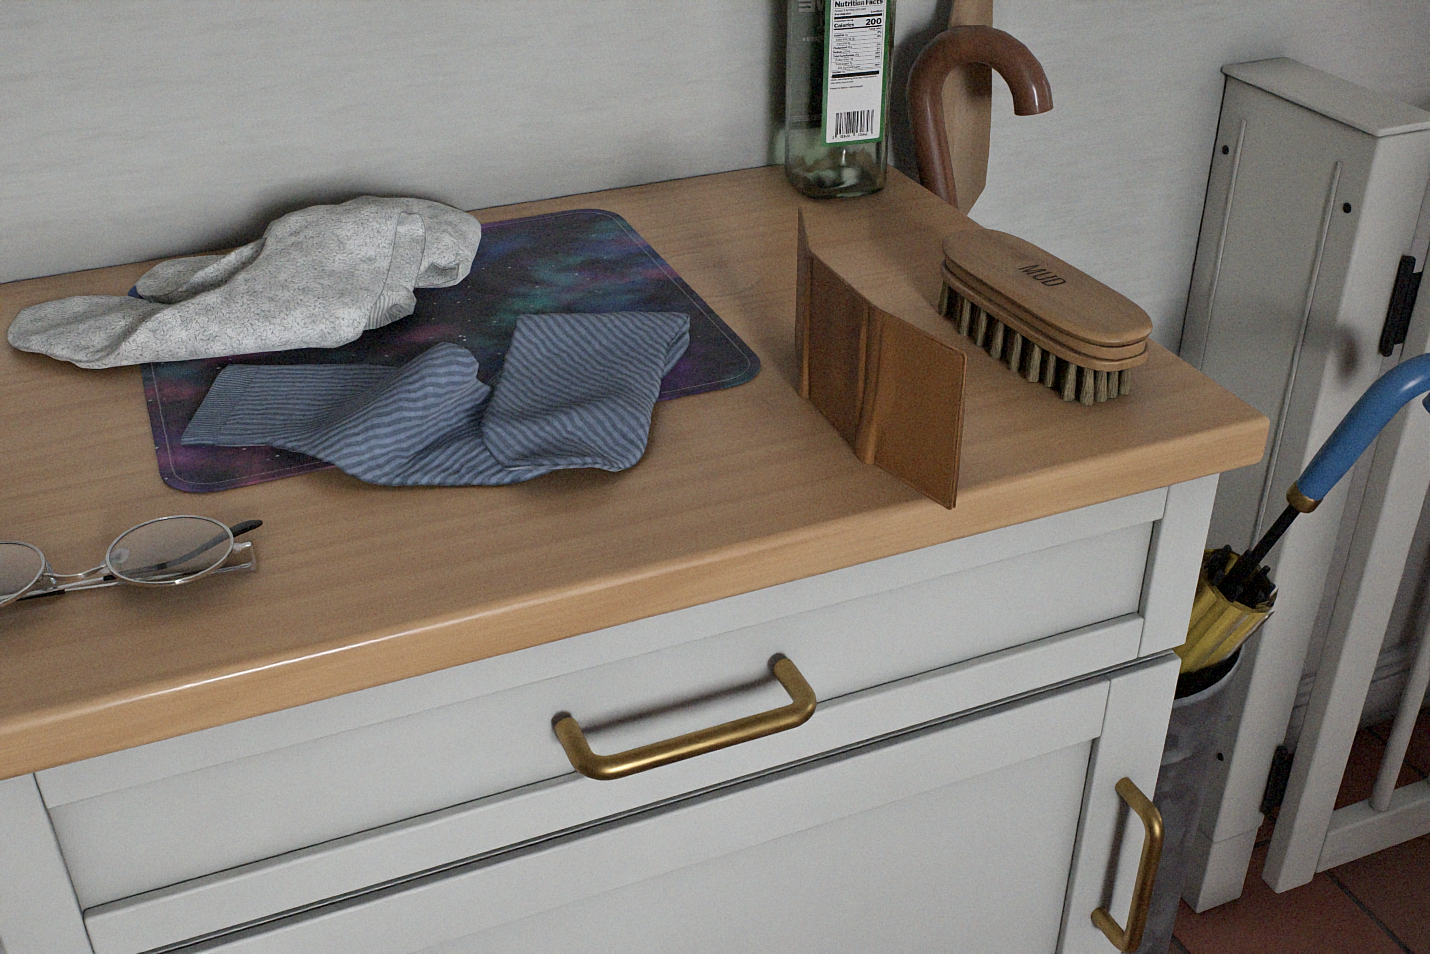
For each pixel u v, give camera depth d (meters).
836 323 0.709
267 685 0.587
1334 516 1.240
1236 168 1.192
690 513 0.671
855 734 0.763
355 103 0.926
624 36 0.973
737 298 0.866
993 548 0.736
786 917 0.827
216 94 0.891
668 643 0.683
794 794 0.767
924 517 0.682
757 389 0.771
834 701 0.751
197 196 0.916
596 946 0.777
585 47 0.966
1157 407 0.753
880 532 0.676
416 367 0.709
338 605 0.613
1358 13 1.206
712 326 0.830
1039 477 0.700
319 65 0.906
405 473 0.690
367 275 0.815
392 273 0.835
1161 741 0.871
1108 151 1.175
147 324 0.774
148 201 0.906
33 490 0.690
